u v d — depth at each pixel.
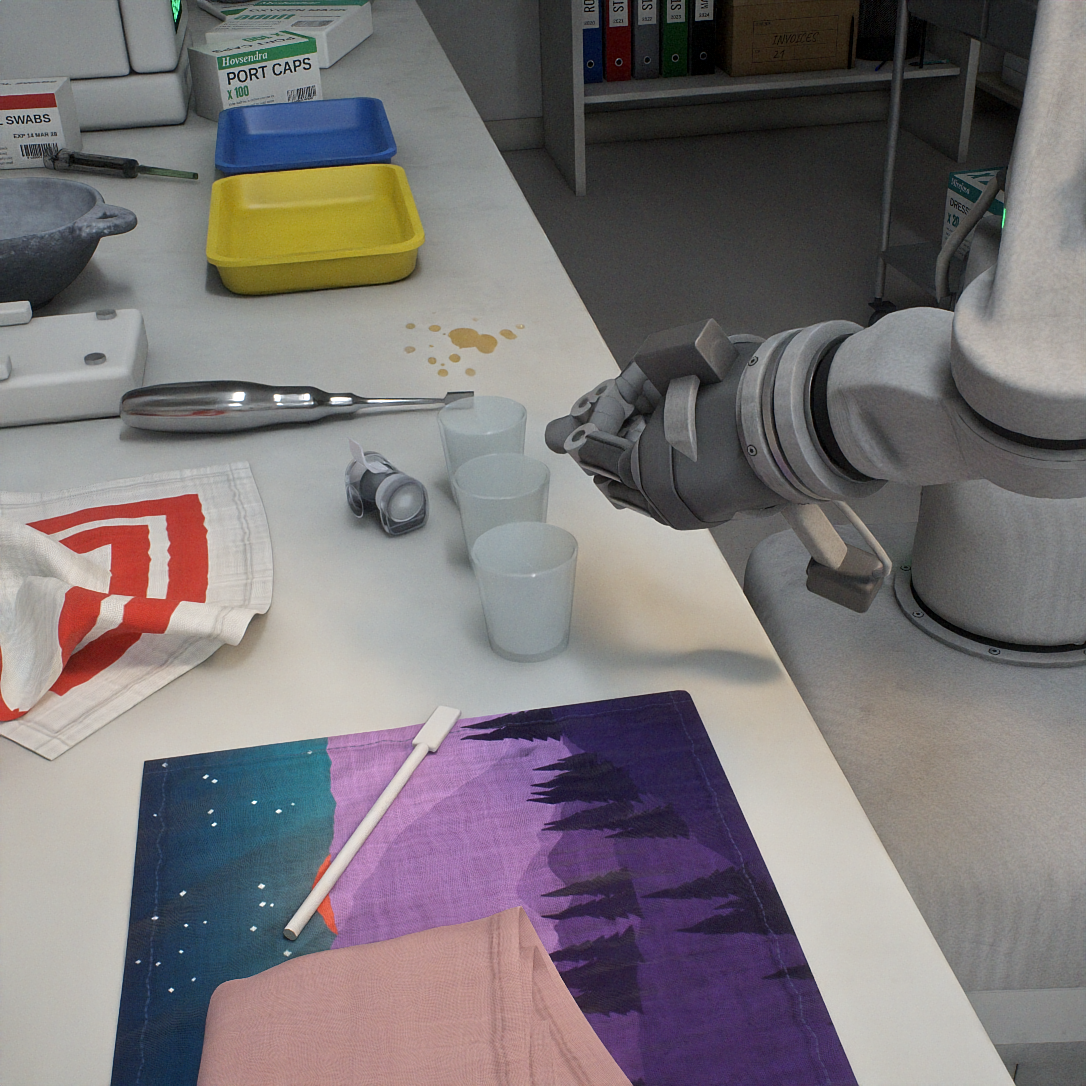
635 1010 0.431
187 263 1.036
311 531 0.692
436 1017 0.406
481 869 0.486
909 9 2.758
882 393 0.433
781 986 0.437
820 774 0.524
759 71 4.206
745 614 0.616
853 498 0.473
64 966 0.456
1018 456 0.404
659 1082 0.409
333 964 0.418
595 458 0.536
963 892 0.573
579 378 0.837
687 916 0.464
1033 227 0.400
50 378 0.793
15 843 0.506
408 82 1.509
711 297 3.417
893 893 0.471
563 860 0.488
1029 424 0.393
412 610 0.628
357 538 0.684
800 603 0.731
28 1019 0.438
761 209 3.986
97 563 0.668
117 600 0.572
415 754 0.531
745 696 0.566
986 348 0.396
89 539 0.683
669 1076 0.410
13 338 0.840
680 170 4.340
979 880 0.572
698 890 0.474
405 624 0.619
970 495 0.649
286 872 0.488
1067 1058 0.626
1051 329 0.393
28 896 0.483
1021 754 0.610
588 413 0.589
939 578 0.681
